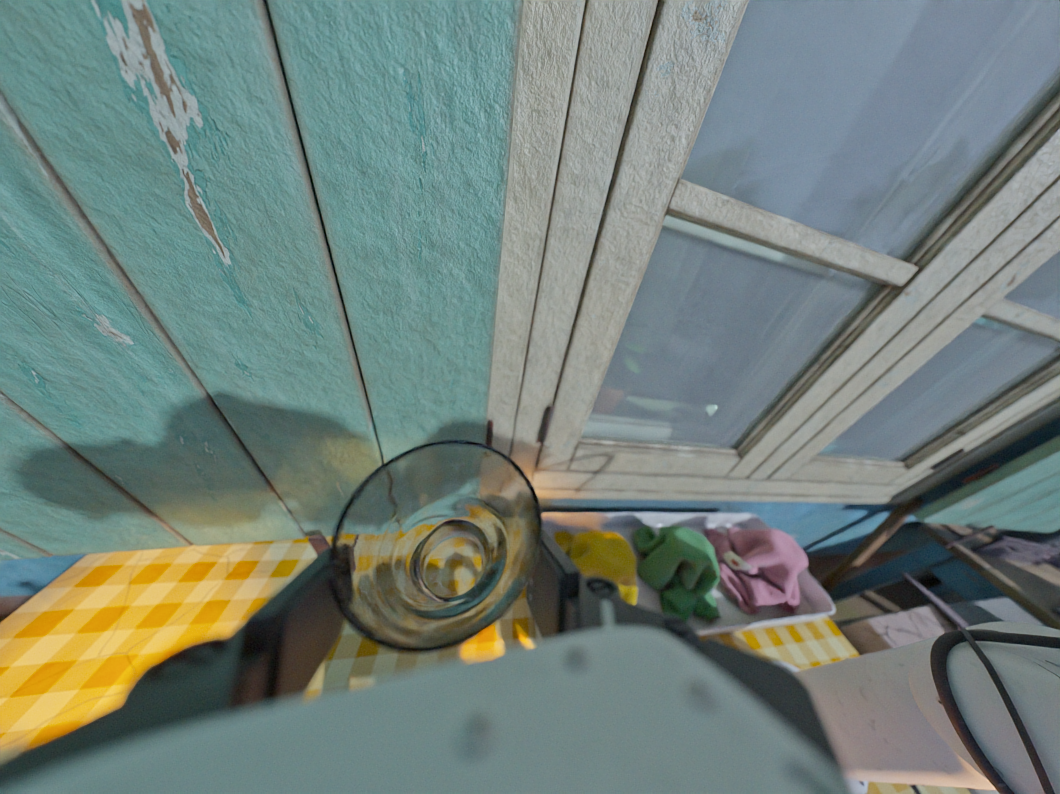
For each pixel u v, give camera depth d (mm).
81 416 193
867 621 492
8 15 100
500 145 148
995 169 251
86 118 117
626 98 182
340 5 112
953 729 193
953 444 551
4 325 154
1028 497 616
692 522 590
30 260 140
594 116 186
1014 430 538
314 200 149
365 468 279
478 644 355
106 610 307
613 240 235
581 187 209
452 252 175
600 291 261
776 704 53
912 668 219
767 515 714
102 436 204
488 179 156
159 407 199
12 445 196
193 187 135
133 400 193
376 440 262
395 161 144
